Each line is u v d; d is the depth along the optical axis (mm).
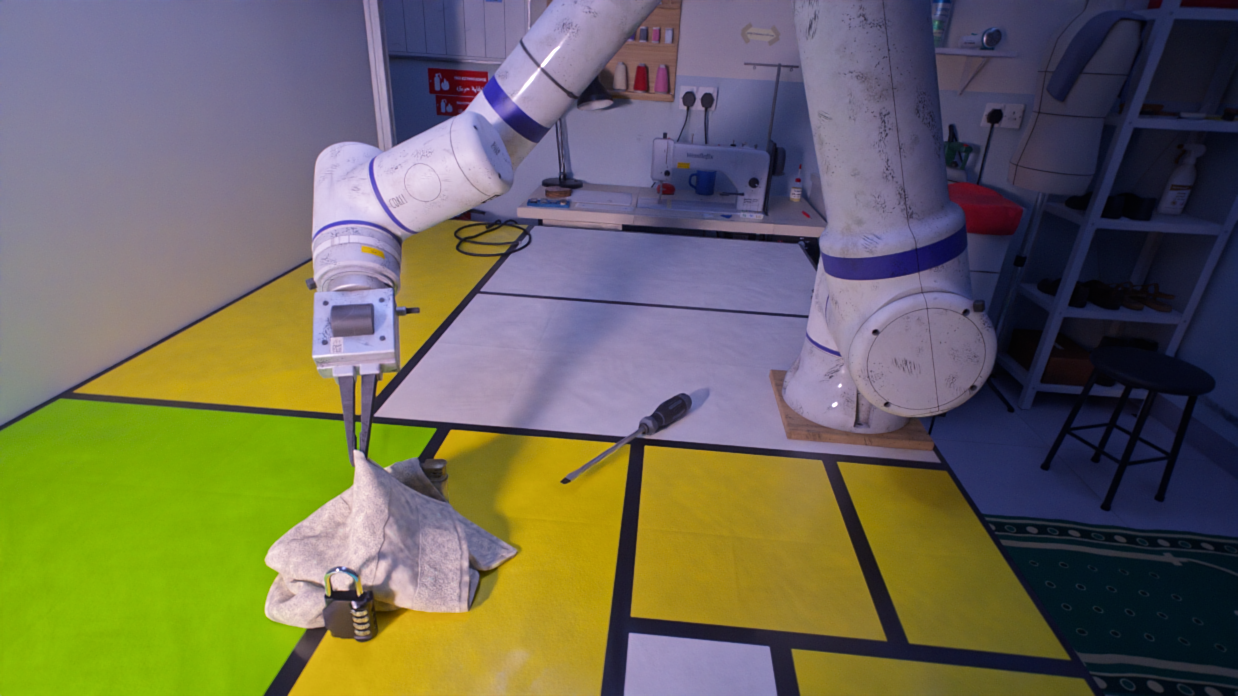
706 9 2536
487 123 779
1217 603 1795
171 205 1169
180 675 569
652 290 1561
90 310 1022
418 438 923
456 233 1924
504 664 594
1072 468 2376
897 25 629
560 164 2688
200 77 1217
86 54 985
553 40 807
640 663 603
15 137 889
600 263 1739
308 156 1593
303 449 884
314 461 861
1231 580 1884
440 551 670
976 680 608
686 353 1239
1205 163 2615
